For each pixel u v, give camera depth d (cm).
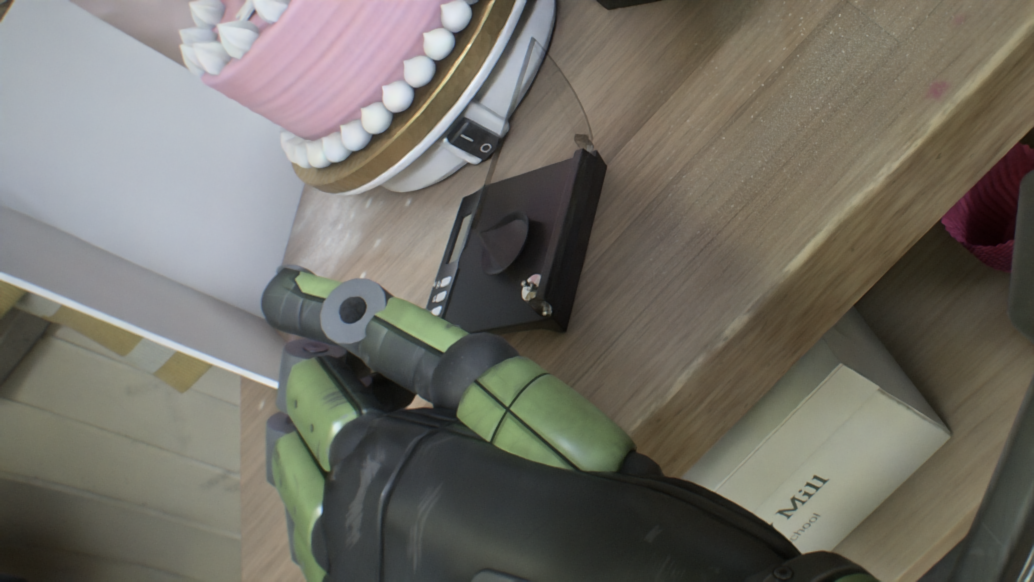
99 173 55.1
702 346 33.9
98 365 97.0
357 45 46.0
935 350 60.0
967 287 60.8
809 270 33.3
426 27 47.4
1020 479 14.1
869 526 57.0
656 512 18.5
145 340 79.2
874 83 34.8
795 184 34.8
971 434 55.7
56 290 39.9
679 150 40.5
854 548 57.0
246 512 49.4
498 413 20.5
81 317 76.8
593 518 18.5
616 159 43.2
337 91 47.1
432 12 47.5
